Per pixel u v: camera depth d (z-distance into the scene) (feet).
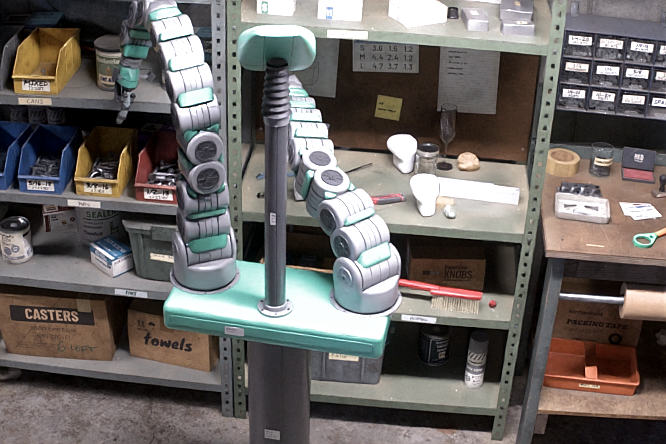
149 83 10.152
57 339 11.542
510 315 10.741
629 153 11.028
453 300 10.942
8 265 11.159
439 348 11.741
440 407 11.305
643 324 12.139
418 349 12.123
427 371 11.777
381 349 8.480
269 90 7.605
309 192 8.766
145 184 10.266
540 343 10.344
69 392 11.861
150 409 11.695
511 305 10.896
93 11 10.975
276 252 8.301
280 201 8.077
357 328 8.468
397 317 10.749
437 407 11.309
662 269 9.779
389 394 11.408
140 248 10.796
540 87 10.957
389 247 8.650
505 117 11.101
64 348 11.603
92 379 12.092
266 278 8.465
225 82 9.591
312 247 11.407
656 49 10.010
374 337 8.411
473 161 11.152
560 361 11.473
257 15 9.449
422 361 11.910
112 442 11.181
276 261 8.344
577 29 10.032
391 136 11.346
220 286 8.852
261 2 9.437
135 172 10.897
